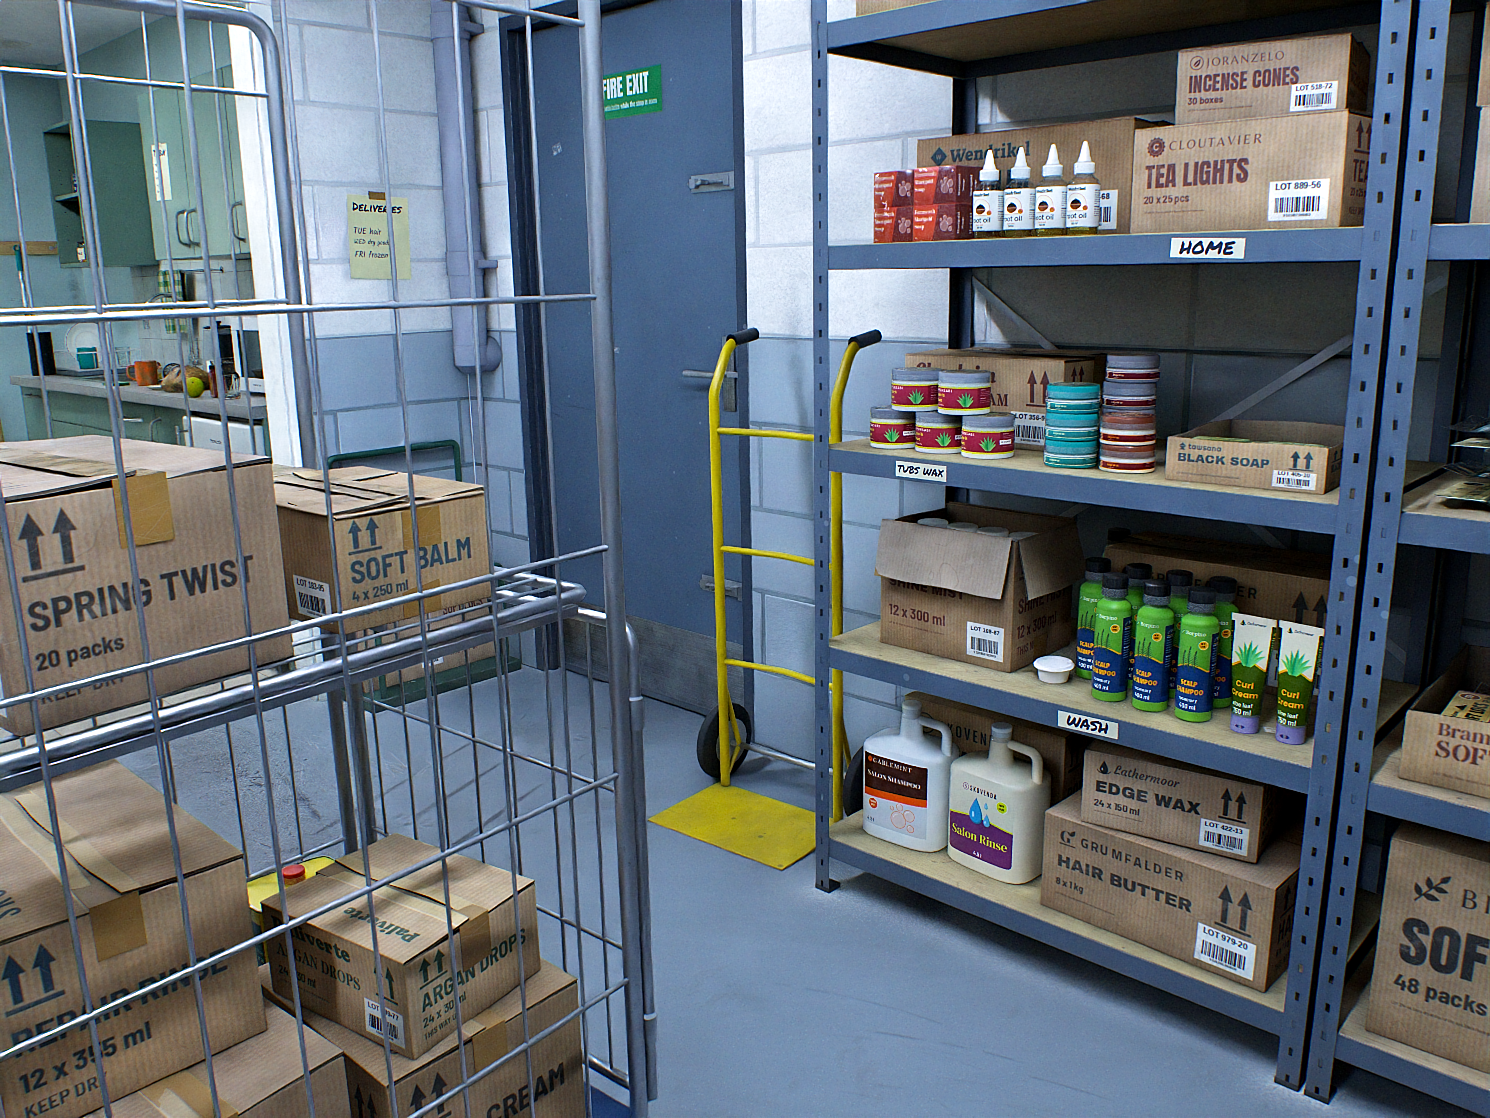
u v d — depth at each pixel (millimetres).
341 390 3608
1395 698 2008
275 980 1469
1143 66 2213
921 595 2281
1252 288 2153
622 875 1493
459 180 3590
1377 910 2123
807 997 2130
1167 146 1772
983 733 2422
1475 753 1617
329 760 3238
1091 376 2181
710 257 3148
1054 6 1798
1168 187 1780
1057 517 2309
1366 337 1581
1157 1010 2065
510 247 3651
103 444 1234
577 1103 1534
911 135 2593
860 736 3020
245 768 3192
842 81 2689
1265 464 1759
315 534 1215
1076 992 2124
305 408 1770
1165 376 2298
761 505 3114
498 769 3160
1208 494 1775
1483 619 1987
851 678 3004
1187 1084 1871
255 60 3253
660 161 3211
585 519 3724
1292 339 2121
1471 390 1929
